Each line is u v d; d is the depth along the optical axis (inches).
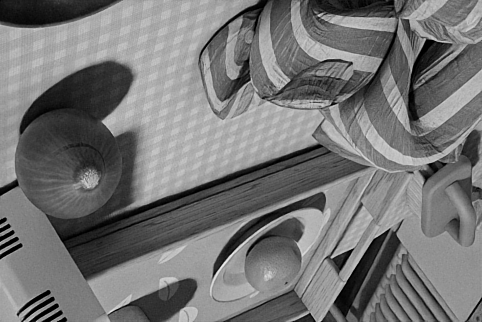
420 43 31.09
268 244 43.96
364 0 31.40
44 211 29.47
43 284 30.43
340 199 47.19
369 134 31.15
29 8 25.22
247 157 39.90
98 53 29.56
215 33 32.35
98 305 30.31
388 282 111.29
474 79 30.39
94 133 28.96
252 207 39.69
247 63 33.46
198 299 46.00
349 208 47.46
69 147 28.42
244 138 38.64
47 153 28.42
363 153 32.18
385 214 45.88
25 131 29.24
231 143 38.34
